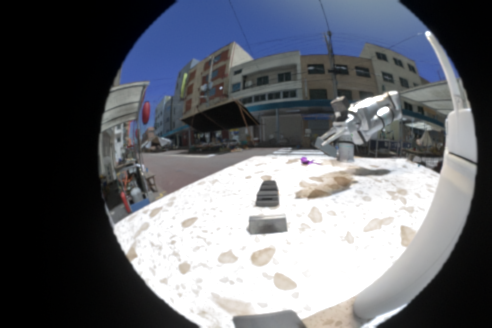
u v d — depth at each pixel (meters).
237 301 0.063
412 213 0.184
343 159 0.840
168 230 0.154
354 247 0.165
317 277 0.118
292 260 0.159
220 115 7.430
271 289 0.098
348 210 0.293
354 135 0.560
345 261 0.138
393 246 0.124
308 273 0.128
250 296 0.079
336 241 0.193
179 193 0.354
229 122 8.321
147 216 0.147
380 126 0.510
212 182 0.508
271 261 0.157
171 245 0.117
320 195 0.398
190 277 0.071
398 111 0.488
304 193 0.421
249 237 0.214
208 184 0.481
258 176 0.608
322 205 0.336
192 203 0.309
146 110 0.900
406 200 0.253
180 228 0.182
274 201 0.344
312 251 0.177
